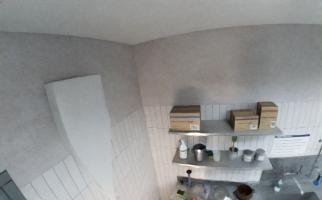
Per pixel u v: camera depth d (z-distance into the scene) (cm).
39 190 43.4
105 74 93.8
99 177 74.5
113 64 102.3
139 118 138.9
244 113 93.3
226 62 101.1
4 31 32.5
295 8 44.2
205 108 119.7
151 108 142.7
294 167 93.8
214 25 87.9
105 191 80.2
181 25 84.7
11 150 36.0
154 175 168.2
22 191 36.2
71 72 67.1
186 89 121.9
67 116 54.5
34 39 45.8
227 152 118.0
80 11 42.5
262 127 85.4
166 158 155.0
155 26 81.3
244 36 89.0
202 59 108.5
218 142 123.4
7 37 34.3
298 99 81.8
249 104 102.2
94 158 70.5
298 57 74.0
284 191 95.3
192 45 108.2
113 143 98.9
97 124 72.2
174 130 111.5
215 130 99.8
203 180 141.0
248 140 110.2
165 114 138.1
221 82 107.5
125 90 117.3
